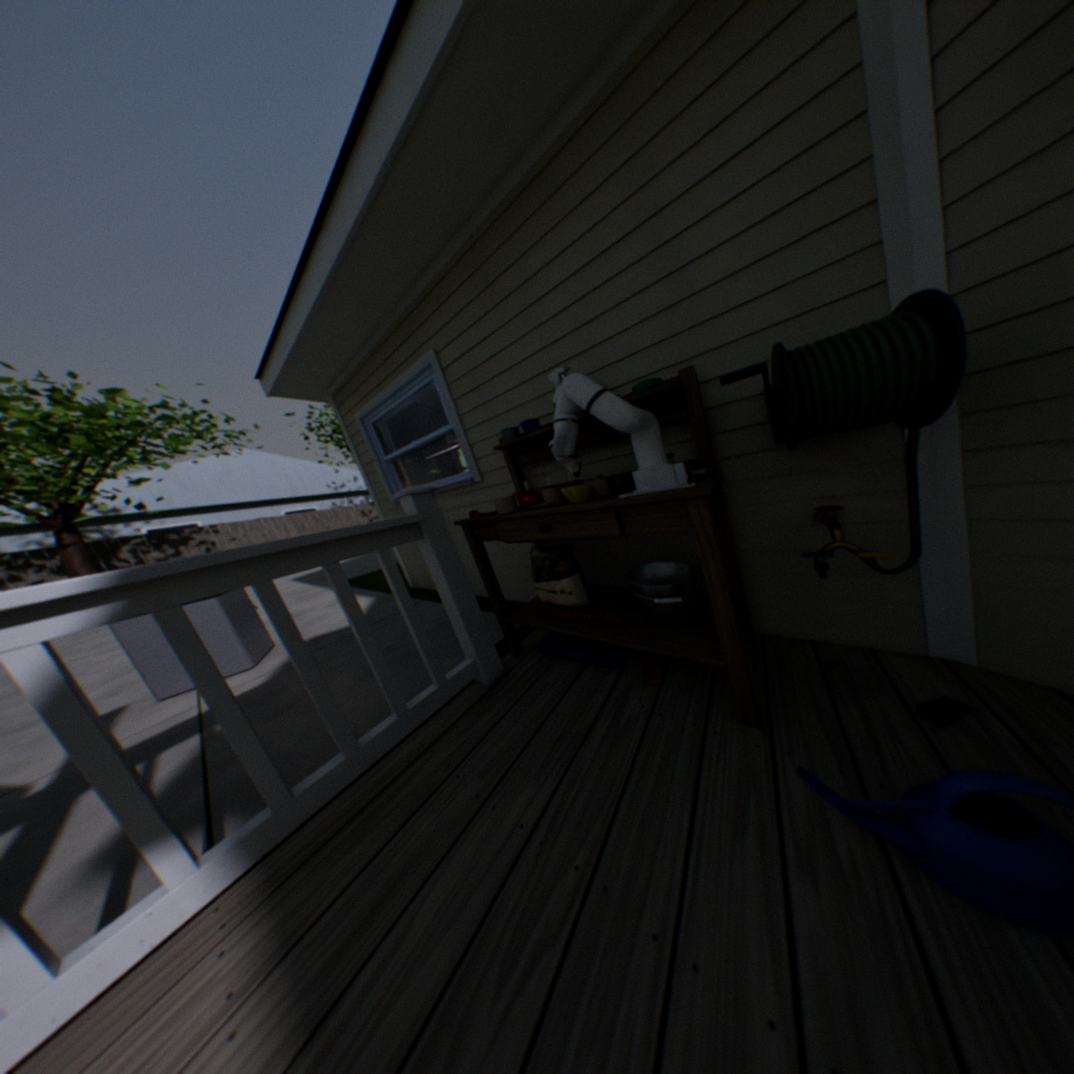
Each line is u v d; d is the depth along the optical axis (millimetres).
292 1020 407
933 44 533
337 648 1641
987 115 514
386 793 717
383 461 2286
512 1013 380
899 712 679
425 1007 397
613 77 808
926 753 586
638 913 446
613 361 1049
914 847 424
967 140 536
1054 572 616
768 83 665
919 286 633
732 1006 356
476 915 476
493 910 478
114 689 1653
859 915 405
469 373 1466
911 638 834
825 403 555
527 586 1746
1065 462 563
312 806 646
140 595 515
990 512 658
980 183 539
